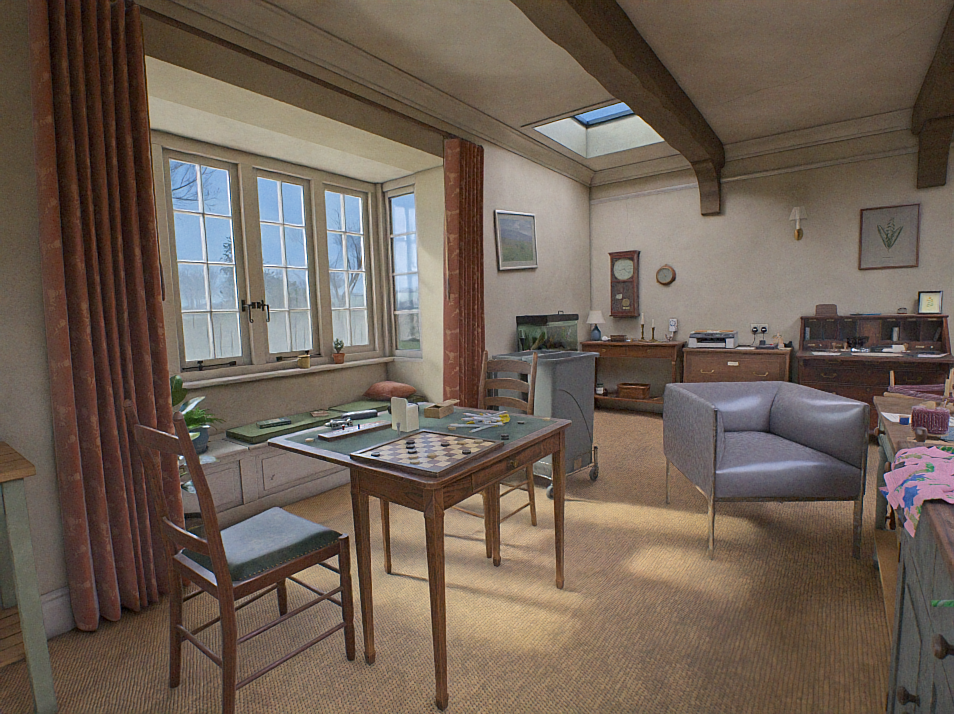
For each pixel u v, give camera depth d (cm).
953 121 336.7
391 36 259.3
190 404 227.3
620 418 505.5
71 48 166.6
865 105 366.2
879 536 197.2
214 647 170.2
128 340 183.0
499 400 271.7
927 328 384.3
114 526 188.8
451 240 339.0
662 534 245.8
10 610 160.0
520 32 259.5
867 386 374.7
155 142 275.9
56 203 162.6
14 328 167.5
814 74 314.5
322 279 370.4
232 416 316.1
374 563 226.4
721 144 445.6
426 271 384.4
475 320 359.7
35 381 172.7
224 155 307.8
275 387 340.0
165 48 202.3
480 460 147.1
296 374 353.1
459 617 184.2
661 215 505.6
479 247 362.2
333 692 148.5
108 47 170.8
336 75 272.2
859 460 210.3
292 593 203.3
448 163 334.3
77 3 161.9
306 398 360.4
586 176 532.2
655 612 182.9
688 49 280.9
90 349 173.3
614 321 548.0
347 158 340.3
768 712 135.1
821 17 250.1
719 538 239.2
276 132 287.0
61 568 180.1
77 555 175.1
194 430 259.4
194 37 211.4
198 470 122.5
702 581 202.3
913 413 130.2
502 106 354.9
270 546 149.2
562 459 194.9
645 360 530.8
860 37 269.8
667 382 518.6
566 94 337.7
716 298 481.3
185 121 265.2
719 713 135.7
